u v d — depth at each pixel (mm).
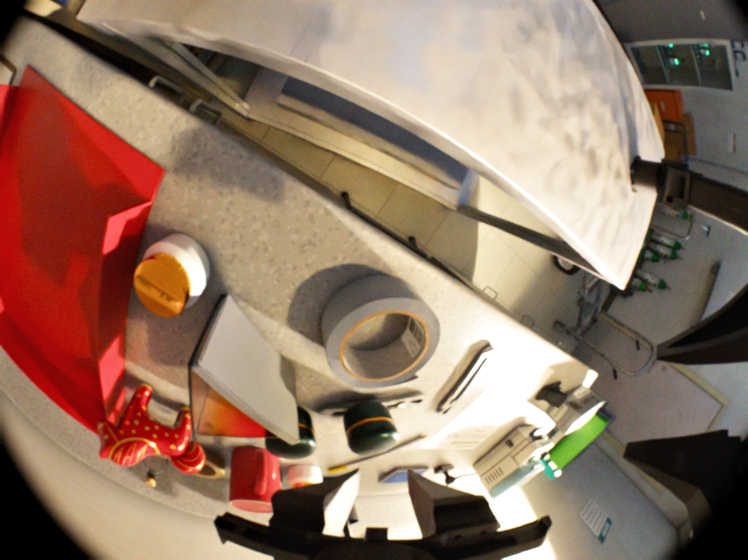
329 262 230
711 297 985
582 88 226
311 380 267
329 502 85
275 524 67
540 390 473
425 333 232
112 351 149
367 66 165
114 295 139
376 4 147
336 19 145
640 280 1913
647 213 383
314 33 145
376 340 273
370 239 234
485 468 502
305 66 156
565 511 553
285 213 205
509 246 1478
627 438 1243
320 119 757
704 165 1373
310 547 60
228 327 181
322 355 259
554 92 216
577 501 631
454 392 342
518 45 188
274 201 199
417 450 398
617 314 2096
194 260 169
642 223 383
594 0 1030
